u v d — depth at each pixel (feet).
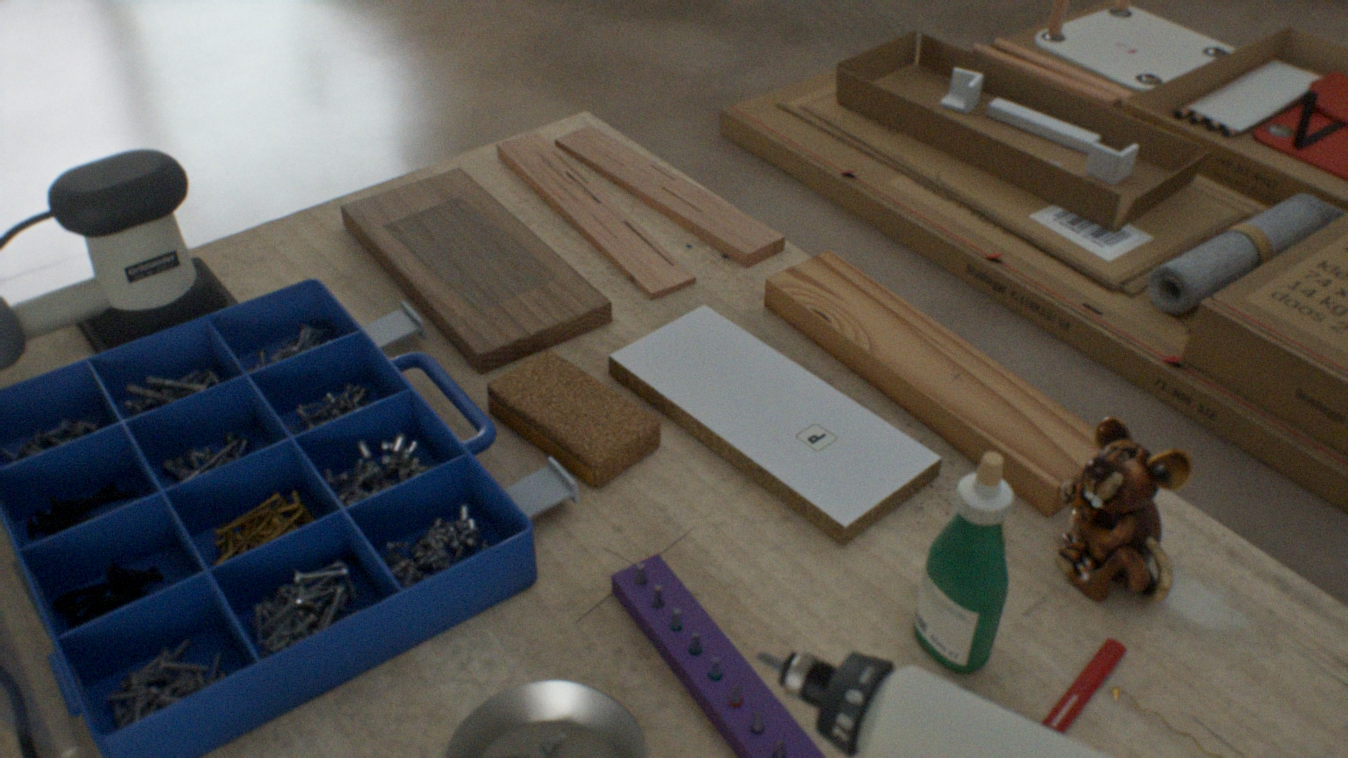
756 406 2.917
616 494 2.771
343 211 3.578
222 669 2.377
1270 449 6.621
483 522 2.682
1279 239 7.555
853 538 2.666
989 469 2.127
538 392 2.907
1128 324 7.304
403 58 10.515
